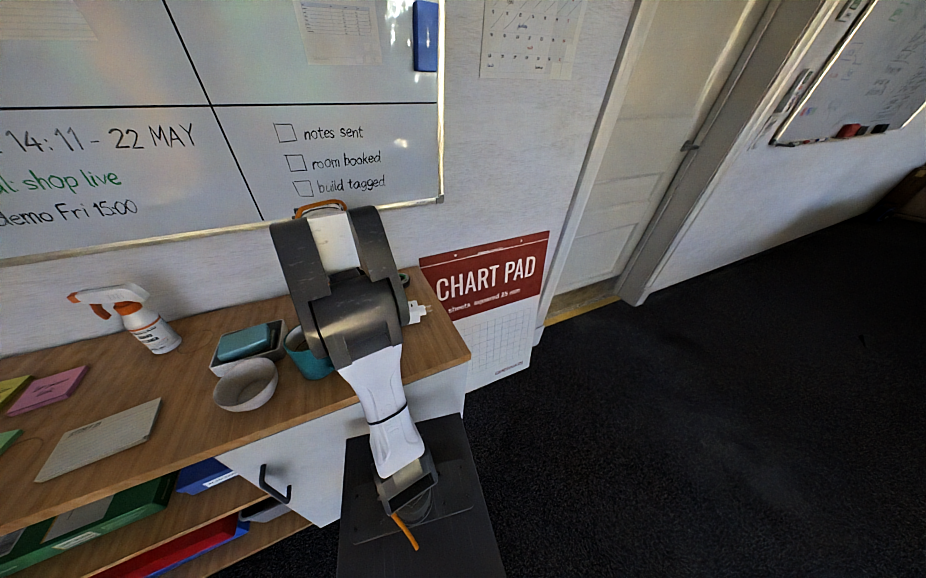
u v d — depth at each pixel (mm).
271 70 468
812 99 1226
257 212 587
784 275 2155
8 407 465
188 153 486
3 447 407
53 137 412
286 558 832
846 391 1311
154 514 588
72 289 542
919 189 2897
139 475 383
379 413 267
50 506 353
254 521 805
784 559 835
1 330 533
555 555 841
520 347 1310
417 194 717
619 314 1768
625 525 900
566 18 622
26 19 347
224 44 429
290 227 201
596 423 1180
